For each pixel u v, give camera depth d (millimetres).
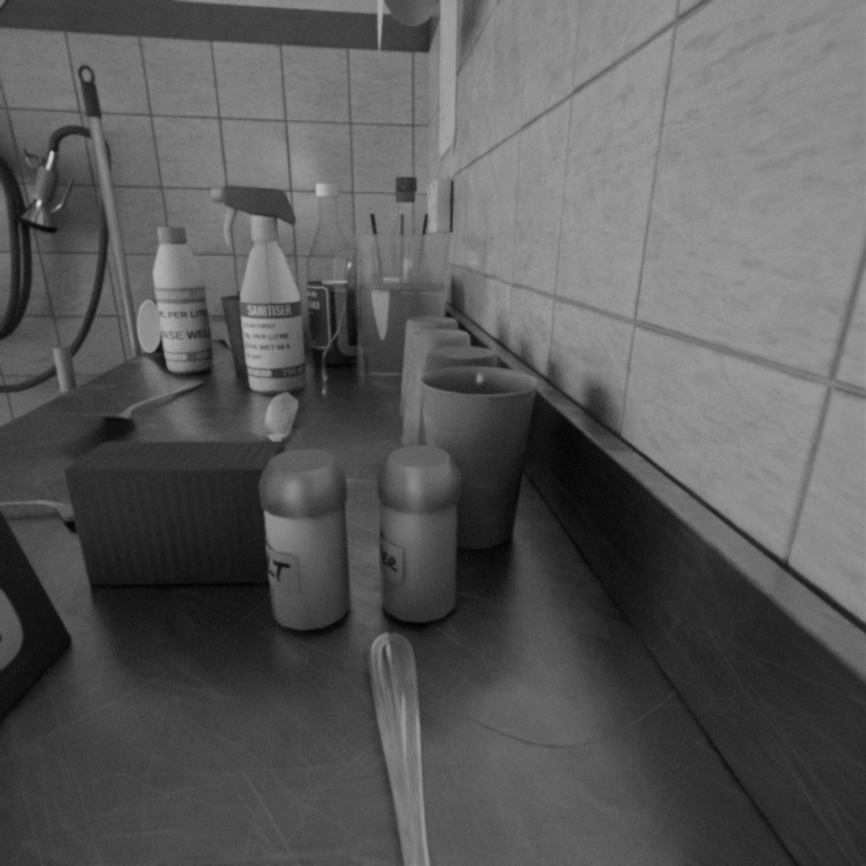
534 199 527
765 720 201
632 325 340
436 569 292
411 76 1318
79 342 1364
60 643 281
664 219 300
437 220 1008
